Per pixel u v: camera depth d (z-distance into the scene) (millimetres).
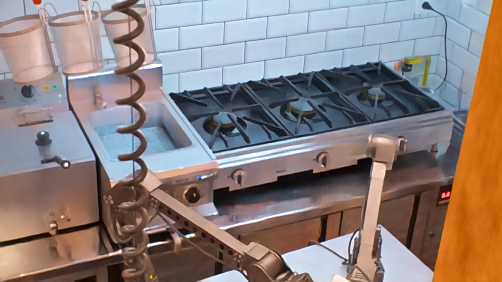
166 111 2967
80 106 2931
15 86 2830
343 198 2964
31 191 2566
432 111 3191
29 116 2783
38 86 2858
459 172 1134
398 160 3230
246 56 3356
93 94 2978
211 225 1817
